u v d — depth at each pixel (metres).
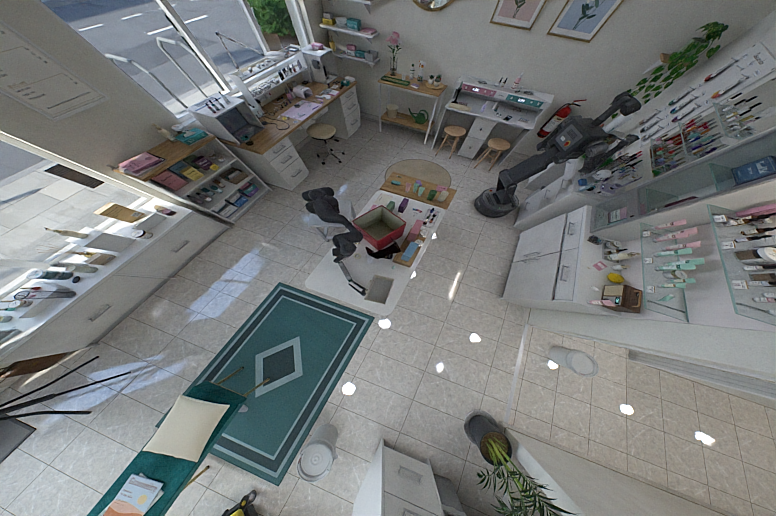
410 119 2.928
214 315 1.810
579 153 1.441
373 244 1.329
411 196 1.670
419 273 2.105
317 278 1.298
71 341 1.479
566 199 1.727
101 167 1.362
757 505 1.441
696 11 1.430
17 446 1.365
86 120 1.217
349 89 2.417
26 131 1.072
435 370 1.711
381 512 0.985
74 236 1.332
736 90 1.269
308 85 2.323
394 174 1.775
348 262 1.360
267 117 1.985
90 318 1.508
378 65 2.487
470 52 2.069
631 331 1.116
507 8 1.704
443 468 1.437
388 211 1.265
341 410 1.554
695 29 1.500
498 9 1.726
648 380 1.768
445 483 1.361
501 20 1.780
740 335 0.790
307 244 2.186
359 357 1.724
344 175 2.681
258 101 1.974
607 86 1.962
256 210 2.349
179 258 1.871
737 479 1.499
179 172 1.624
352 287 1.249
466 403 1.618
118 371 1.586
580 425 1.595
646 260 1.059
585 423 1.602
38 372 1.556
